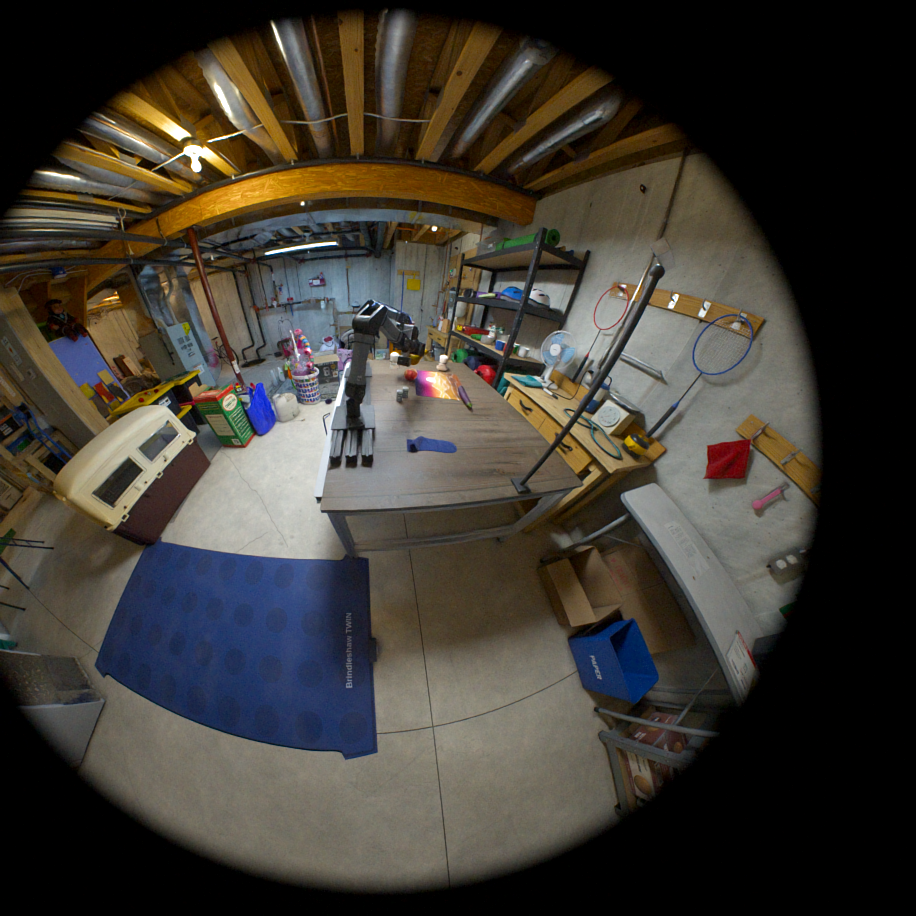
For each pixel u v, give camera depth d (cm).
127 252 65.0
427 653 66.6
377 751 35.1
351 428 73.4
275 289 314.8
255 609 76.1
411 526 118.7
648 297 14.2
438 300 301.6
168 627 57.8
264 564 96.0
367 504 54.2
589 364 84.8
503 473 62.5
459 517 122.4
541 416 94.6
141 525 83.3
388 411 91.5
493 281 158.1
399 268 277.6
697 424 31.5
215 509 120.7
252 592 82.5
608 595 57.3
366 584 92.3
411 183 77.2
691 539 27.6
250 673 53.3
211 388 147.7
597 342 75.9
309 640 68.9
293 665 59.5
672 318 32.8
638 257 36.0
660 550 30.2
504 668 56.7
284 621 74.0
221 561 93.1
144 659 41.7
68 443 95.2
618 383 68.3
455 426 83.2
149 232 63.4
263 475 147.8
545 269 94.6
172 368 212.2
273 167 57.9
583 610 54.0
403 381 119.4
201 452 141.6
